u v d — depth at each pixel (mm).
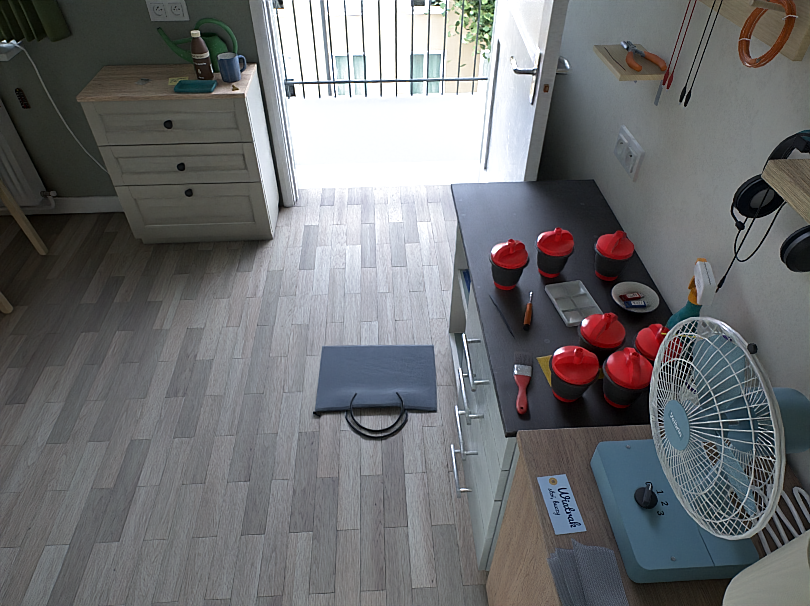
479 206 1631
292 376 2094
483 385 1337
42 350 2193
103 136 2277
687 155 1220
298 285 2473
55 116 2556
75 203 2852
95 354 2176
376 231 2769
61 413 1973
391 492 1751
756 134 997
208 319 2317
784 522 848
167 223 2586
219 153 2355
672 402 703
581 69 1818
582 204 1637
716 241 1126
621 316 1294
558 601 772
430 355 2165
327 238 2727
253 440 1890
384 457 1842
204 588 1543
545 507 869
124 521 1684
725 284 1102
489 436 1281
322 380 2075
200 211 2544
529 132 1681
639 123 1435
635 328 1266
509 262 1288
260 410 1981
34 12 2227
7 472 1805
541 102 1592
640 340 1107
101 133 2268
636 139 1454
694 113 1187
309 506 1718
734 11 1020
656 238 1369
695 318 704
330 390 2040
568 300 1328
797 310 914
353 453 1853
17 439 1895
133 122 2246
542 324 1276
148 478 1788
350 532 1658
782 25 902
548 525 848
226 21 2323
